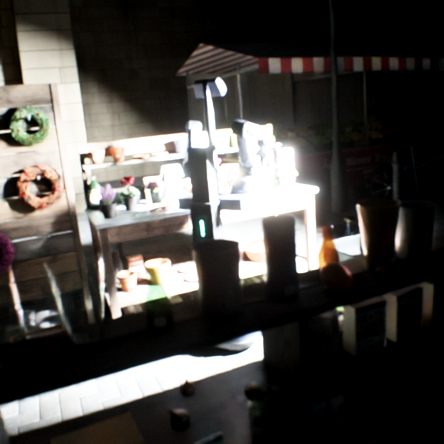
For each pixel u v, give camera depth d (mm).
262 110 9665
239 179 2677
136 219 2873
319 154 7490
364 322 1220
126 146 3396
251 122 9604
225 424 1001
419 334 1268
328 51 6973
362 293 1076
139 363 855
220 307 1000
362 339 1229
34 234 2941
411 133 8377
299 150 7343
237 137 2425
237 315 1014
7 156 2784
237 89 9327
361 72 10612
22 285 2964
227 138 3590
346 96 10547
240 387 1139
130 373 2624
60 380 797
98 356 875
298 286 1078
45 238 2977
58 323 3393
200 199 2607
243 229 5819
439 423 870
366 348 1242
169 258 4831
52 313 3595
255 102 9559
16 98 2745
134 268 3506
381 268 1133
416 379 1103
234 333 936
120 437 970
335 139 6156
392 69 6713
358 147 7875
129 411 1072
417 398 1029
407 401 1022
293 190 3411
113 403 2344
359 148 7832
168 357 879
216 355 2763
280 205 3364
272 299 1070
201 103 9047
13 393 763
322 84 10200
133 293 3195
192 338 922
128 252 5188
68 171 2957
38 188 2901
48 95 2824
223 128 9353
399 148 8233
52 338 966
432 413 854
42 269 3003
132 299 3085
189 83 8863
